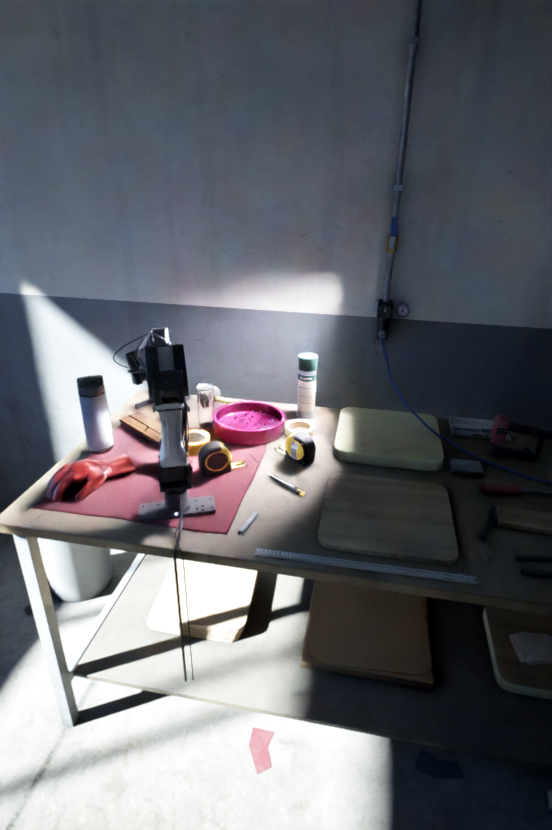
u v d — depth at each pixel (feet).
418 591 3.803
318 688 5.309
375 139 5.331
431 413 6.494
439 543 4.150
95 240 6.364
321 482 4.993
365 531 4.271
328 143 5.428
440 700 5.212
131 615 6.124
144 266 6.387
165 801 4.991
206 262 6.218
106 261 6.453
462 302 5.854
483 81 4.953
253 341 6.536
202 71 5.366
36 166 6.114
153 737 5.545
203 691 5.258
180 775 5.206
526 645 5.580
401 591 3.833
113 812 4.900
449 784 5.171
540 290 5.645
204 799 5.013
